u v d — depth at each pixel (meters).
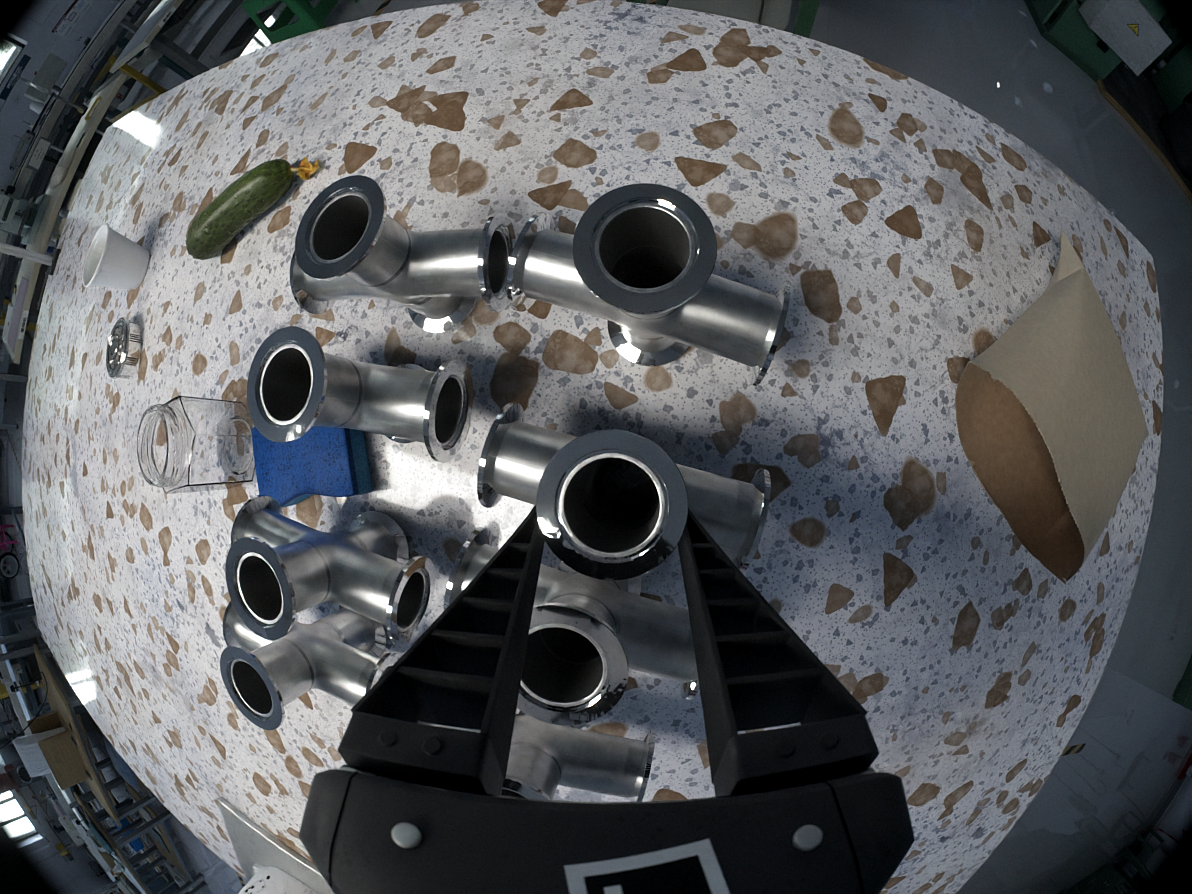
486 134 0.325
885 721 0.277
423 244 0.238
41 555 0.452
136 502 0.375
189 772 0.372
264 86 0.368
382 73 0.342
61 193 0.700
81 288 0.423
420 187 0.330
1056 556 0.239
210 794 0.367
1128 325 0.245
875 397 0.287
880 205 0.287
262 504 0.268
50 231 0.721
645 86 0.310
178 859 1.341
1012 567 0.267
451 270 0.238
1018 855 0.878
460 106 0.329
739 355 0.228
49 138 0.718
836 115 0.291
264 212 0.345
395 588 0.231
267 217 0.352
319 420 0.215
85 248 0.430
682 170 0.306
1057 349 0.211
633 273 0.258
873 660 0.282
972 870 0.242
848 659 0.284
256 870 0.335
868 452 0.287
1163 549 0.869
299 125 0.353
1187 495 0.836
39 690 2.098
